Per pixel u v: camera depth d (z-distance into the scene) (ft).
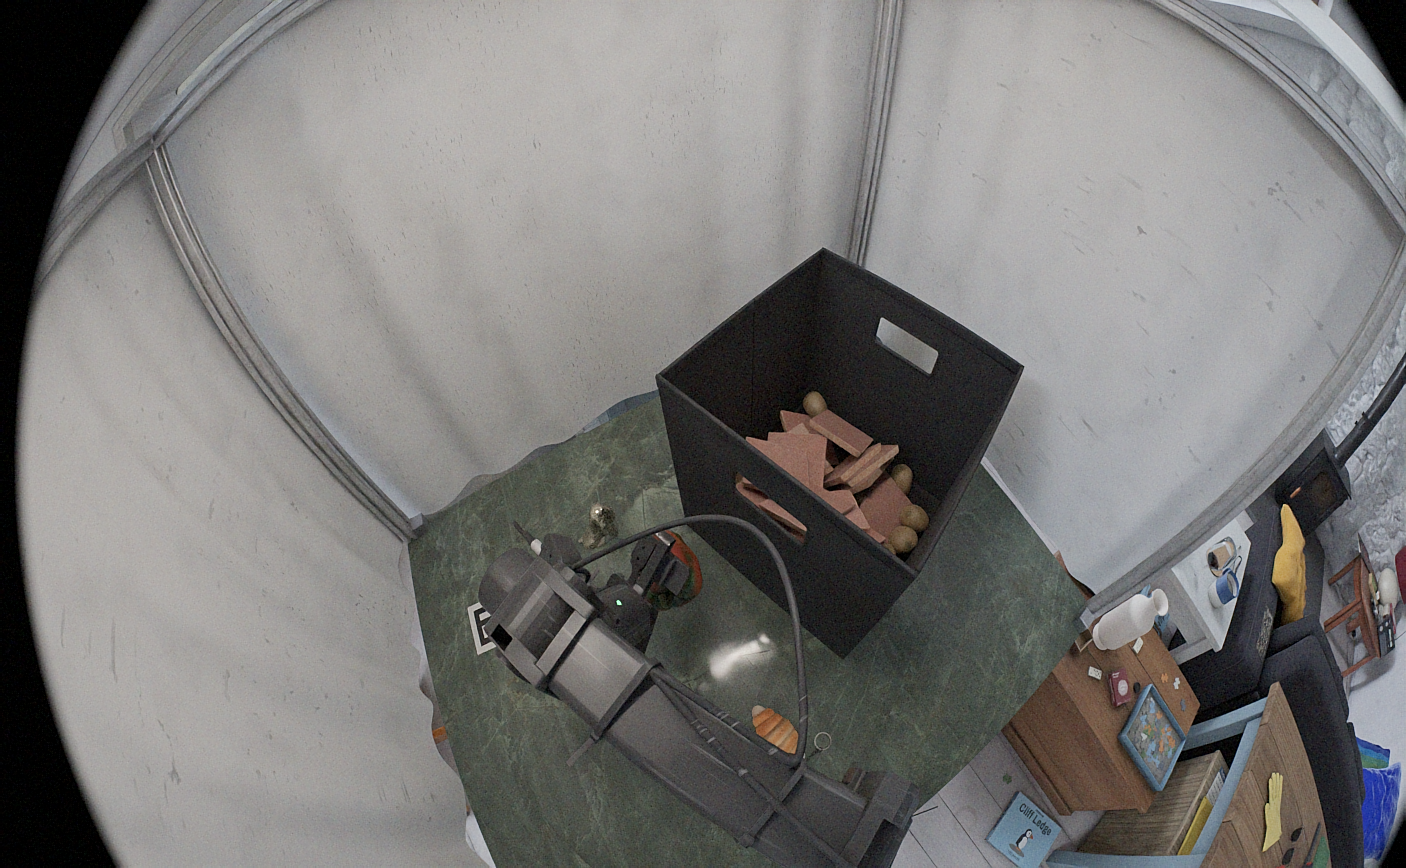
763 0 1.472
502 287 1.880
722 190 2.248
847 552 1.426
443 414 2.171
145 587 0.361
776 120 2.008
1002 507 2.568
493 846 1.535
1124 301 1.489
